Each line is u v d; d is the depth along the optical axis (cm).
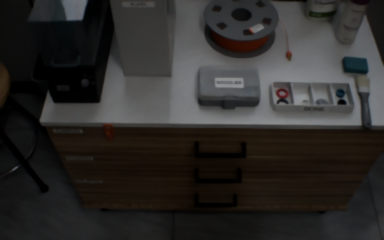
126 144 110.2
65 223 153.2
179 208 140.0
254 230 150.6
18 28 160.2
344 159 113.8
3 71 134.9
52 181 163.5
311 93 103.6
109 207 141.1
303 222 151.9
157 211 155.7
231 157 106.0
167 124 101.8
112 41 118.3
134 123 101.8
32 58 173.6
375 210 153.8
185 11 125.2
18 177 164.7
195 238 149.4
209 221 153.0
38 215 155.2
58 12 96.9
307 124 100.6
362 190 158.8
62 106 105.1
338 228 150.1
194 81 109.1
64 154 115.3
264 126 101.5
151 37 99.1
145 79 109.7
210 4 116.8
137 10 92.7
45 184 160.6
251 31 110.1
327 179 123.1
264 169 118.9
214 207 139.1
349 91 104.0
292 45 116.2
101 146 111.4
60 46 101.8
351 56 113.6
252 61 112.9
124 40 100.1
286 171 119.6
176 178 124.4
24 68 178.6
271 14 114.0
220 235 149.8
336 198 133.3
